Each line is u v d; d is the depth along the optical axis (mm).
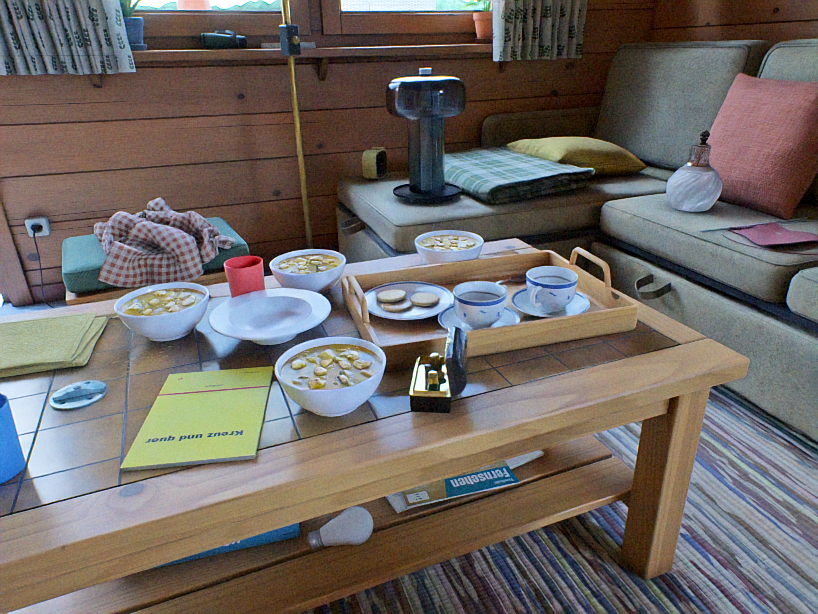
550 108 2744
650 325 981
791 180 1606
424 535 961
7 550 572
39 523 603
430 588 1049
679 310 1615
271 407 782
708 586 1045
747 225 1547
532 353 901
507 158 2176
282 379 727
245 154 2346
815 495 1248
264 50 2113
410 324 990
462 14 2466
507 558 1106
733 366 864
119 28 1893
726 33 2408
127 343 961
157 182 2273
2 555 567
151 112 2177
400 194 1912
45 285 2265
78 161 2156
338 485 670
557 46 2458
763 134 1669
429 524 982
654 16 2742
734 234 1513
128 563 656
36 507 626
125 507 619
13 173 2102
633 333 956
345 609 1015
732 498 1241
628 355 890
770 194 1630
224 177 2351
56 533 590
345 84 2379
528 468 1105
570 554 1113
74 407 788
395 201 1917
